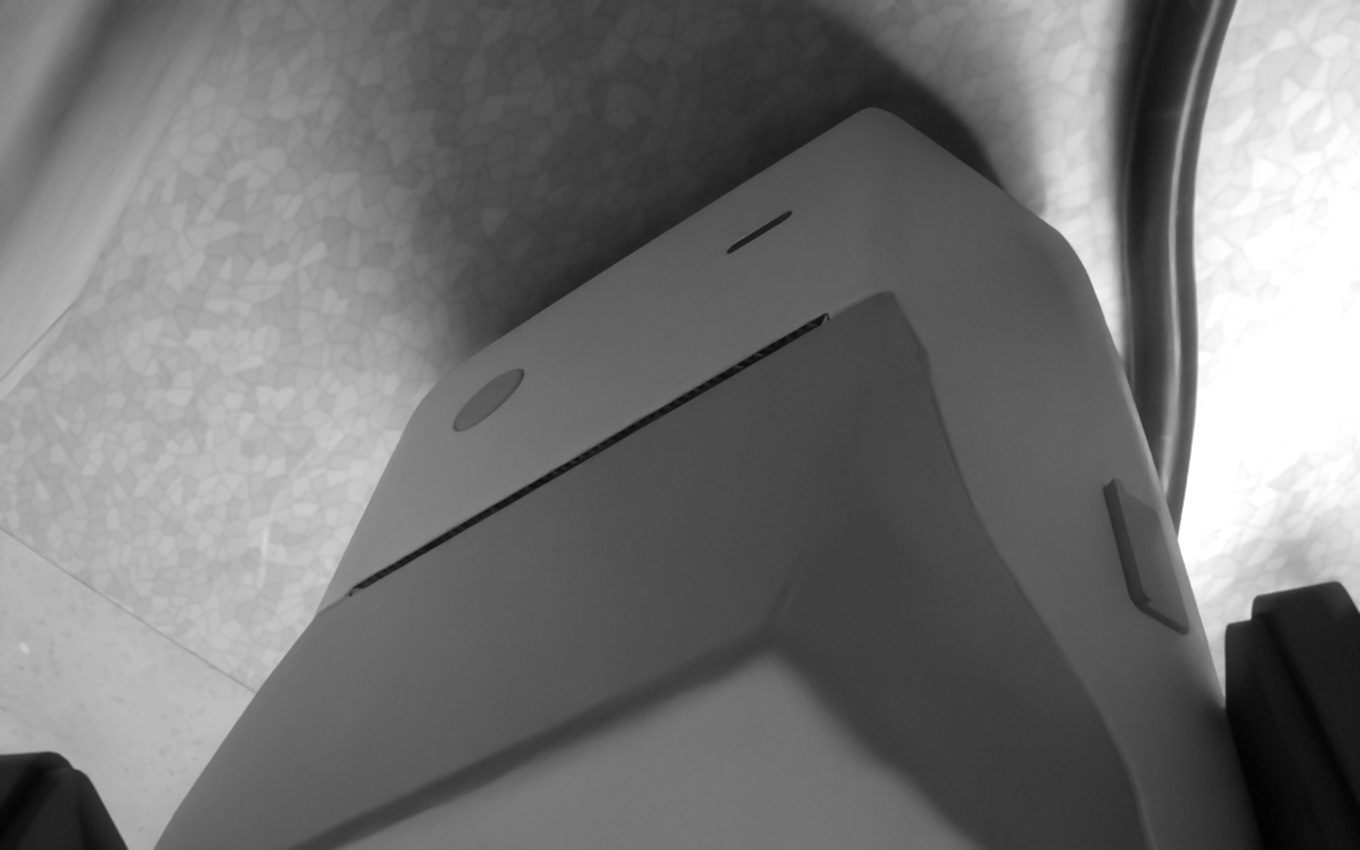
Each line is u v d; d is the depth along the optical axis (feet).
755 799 0.223
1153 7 0.458
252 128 0.517
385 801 0.256
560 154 0.511
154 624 0.660
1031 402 0.330
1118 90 0.475
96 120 0.402
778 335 0.360
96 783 3.492
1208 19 0.433
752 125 0.498
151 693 3.274
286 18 0.492
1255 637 0.251
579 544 0.319
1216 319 0.518
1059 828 0.213
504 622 0.304
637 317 0.441
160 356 0.576
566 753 0.237
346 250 0.541
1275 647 0.247
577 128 0.505
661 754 0.230
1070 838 0.212
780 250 0.407
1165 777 0.237
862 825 0.216
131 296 0.562
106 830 0.309
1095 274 0.514
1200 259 0.505
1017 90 0.480
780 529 0.253
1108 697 0.247
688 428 0.345
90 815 0.304
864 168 0.416
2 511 0.633
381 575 0.413
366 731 0.298
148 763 3.417
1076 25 0.465
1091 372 0.369
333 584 0.430
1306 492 0.554
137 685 3.265
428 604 0.354
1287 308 0.512
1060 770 0.223
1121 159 0.489
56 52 0.319
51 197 0.408
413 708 0.292
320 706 0.336
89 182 0.447
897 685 0.222
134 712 3.319
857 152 0.431
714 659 0.225
